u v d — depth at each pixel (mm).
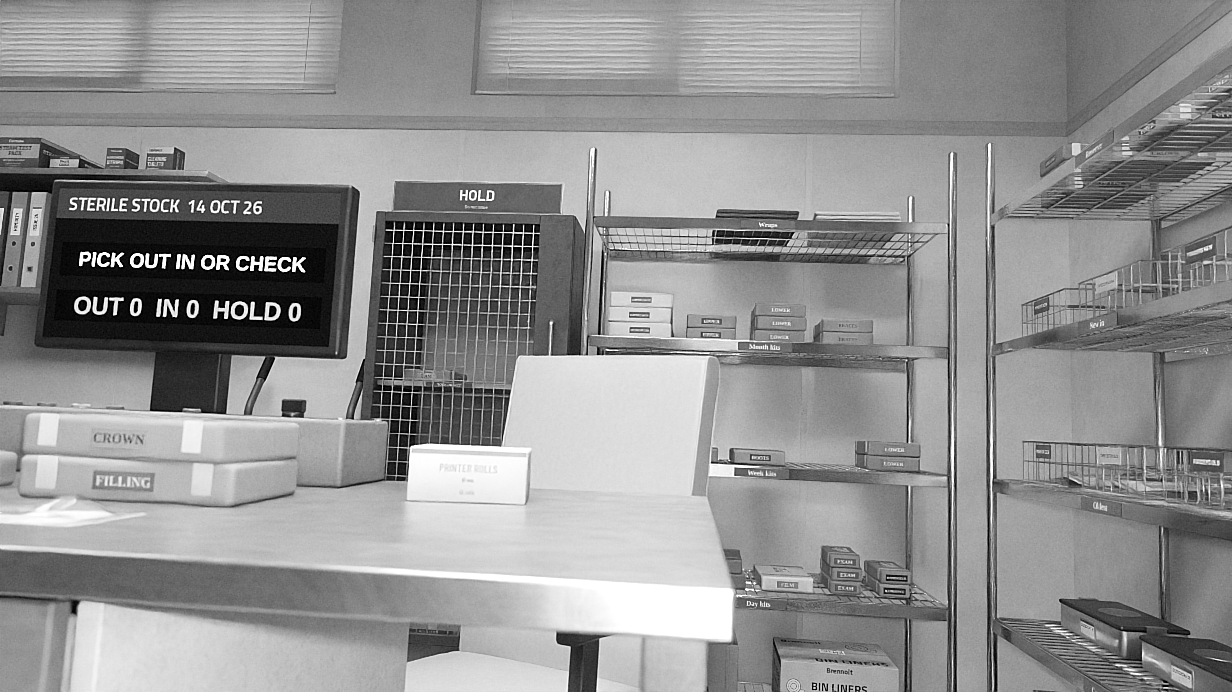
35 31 3043
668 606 462
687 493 1798
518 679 1572
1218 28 1895
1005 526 2536
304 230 1128
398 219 2348
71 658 559
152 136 2927
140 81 2987
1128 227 2258
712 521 805
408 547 563
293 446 875
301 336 1112
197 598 485
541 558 541
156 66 2972
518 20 2884
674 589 463
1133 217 2234
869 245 2526
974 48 2708
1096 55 2475
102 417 767
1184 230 1999
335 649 874
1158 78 2136
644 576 492
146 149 2924
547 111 2811
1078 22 2601
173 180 2624
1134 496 1494
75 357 2860
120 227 1152
